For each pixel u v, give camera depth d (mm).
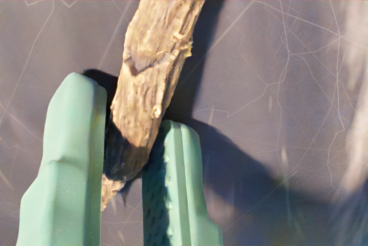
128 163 155
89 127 139
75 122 138
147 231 151
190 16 135
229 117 178
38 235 110
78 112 140
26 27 148
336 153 195
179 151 159
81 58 157
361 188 210
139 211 206
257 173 198
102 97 151
